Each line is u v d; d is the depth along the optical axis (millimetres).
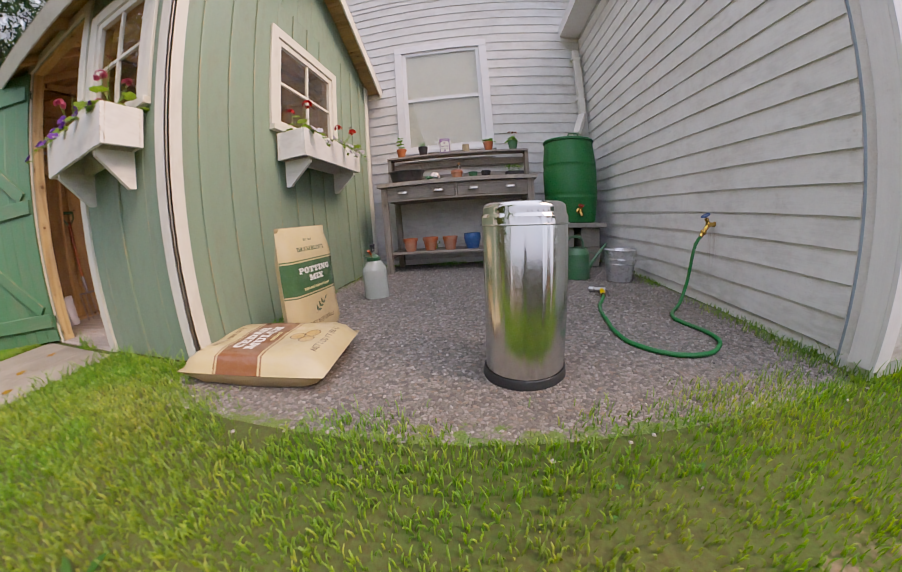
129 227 994
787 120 702
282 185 1704
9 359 956
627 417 652
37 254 1141
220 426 655
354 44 2420
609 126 2428
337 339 1087
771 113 772
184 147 968
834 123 514
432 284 2395
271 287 1600
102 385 830
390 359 1111
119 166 822
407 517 434
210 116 1081
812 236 689
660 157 1710
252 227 1451
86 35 770
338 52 2297
